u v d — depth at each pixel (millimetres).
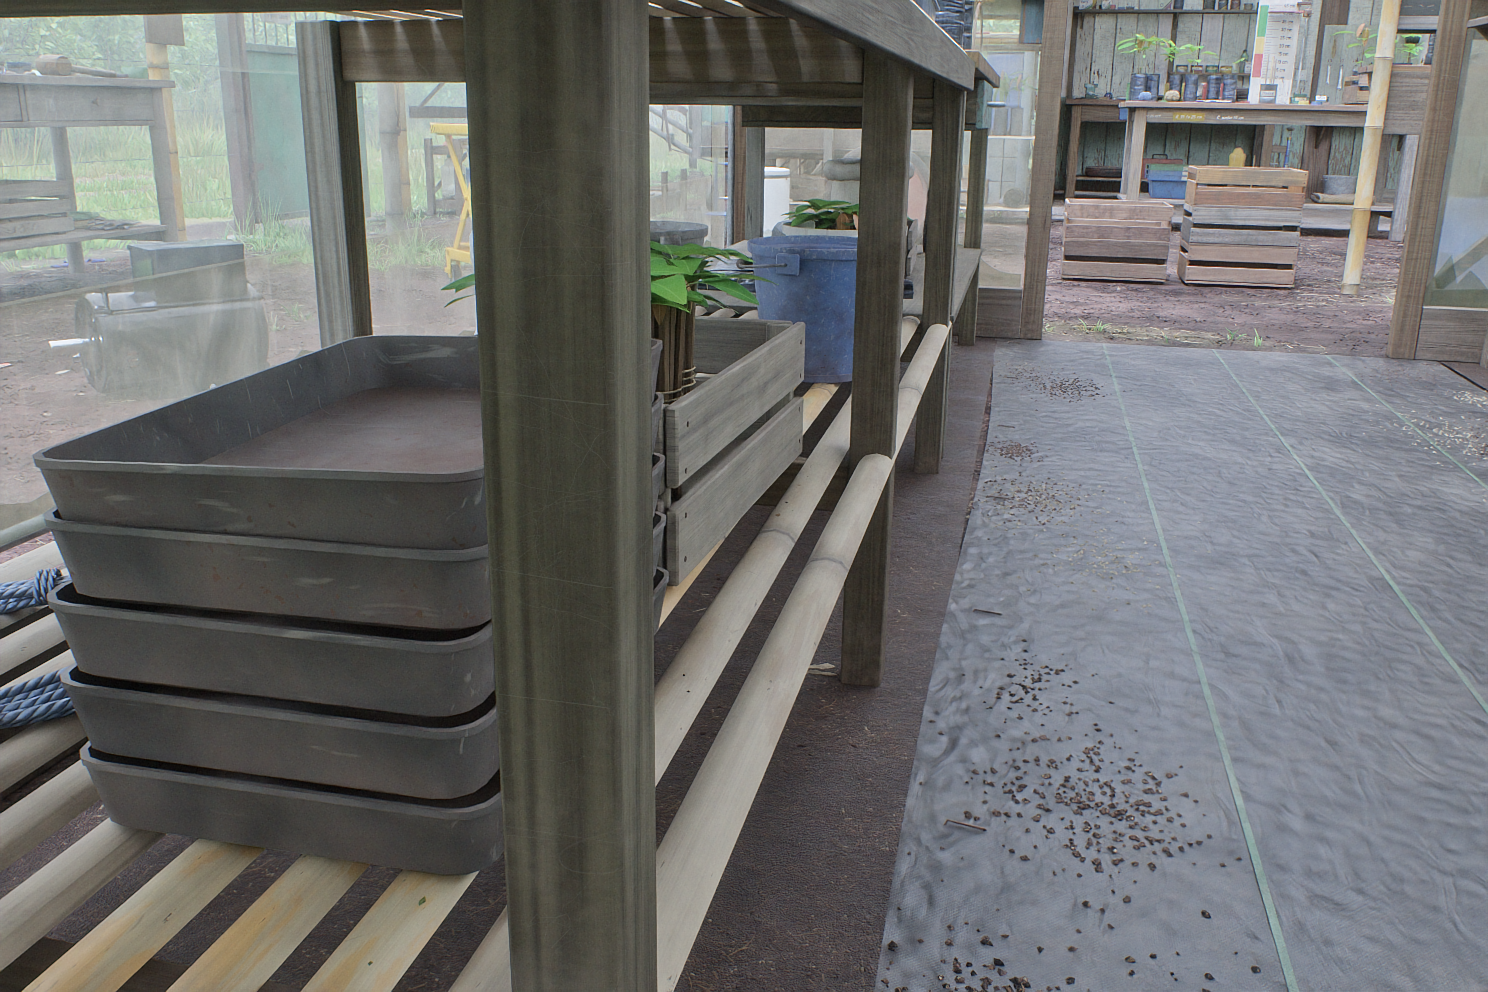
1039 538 2073
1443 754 1374
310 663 601
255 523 589
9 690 785
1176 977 1011
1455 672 1580
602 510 438
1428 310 3675
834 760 1352
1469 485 2410
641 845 506
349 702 607
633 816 491
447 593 580
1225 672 1575
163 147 5051
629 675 471
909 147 1371
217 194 10386
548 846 484
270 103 6992
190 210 8513
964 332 3816
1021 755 1366
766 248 1773
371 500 571
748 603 1005
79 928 1052
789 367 1295
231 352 3108
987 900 1111
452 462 738
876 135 1342
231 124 6679
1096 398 3122
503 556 452
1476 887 1132
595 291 415
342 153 1492
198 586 605
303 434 814
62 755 1329
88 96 4641
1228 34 10752
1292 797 1284
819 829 1220
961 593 1830
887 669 1577
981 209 3701
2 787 726
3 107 4254
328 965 569
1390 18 4828
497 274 421
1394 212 7537
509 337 427
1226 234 5219
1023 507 2234
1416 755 1371
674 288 998
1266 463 2548
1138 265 5335
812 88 2299
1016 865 1164
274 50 6946
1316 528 2142
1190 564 1960
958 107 2238
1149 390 3227
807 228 2062
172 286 3004
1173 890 1128
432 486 562
